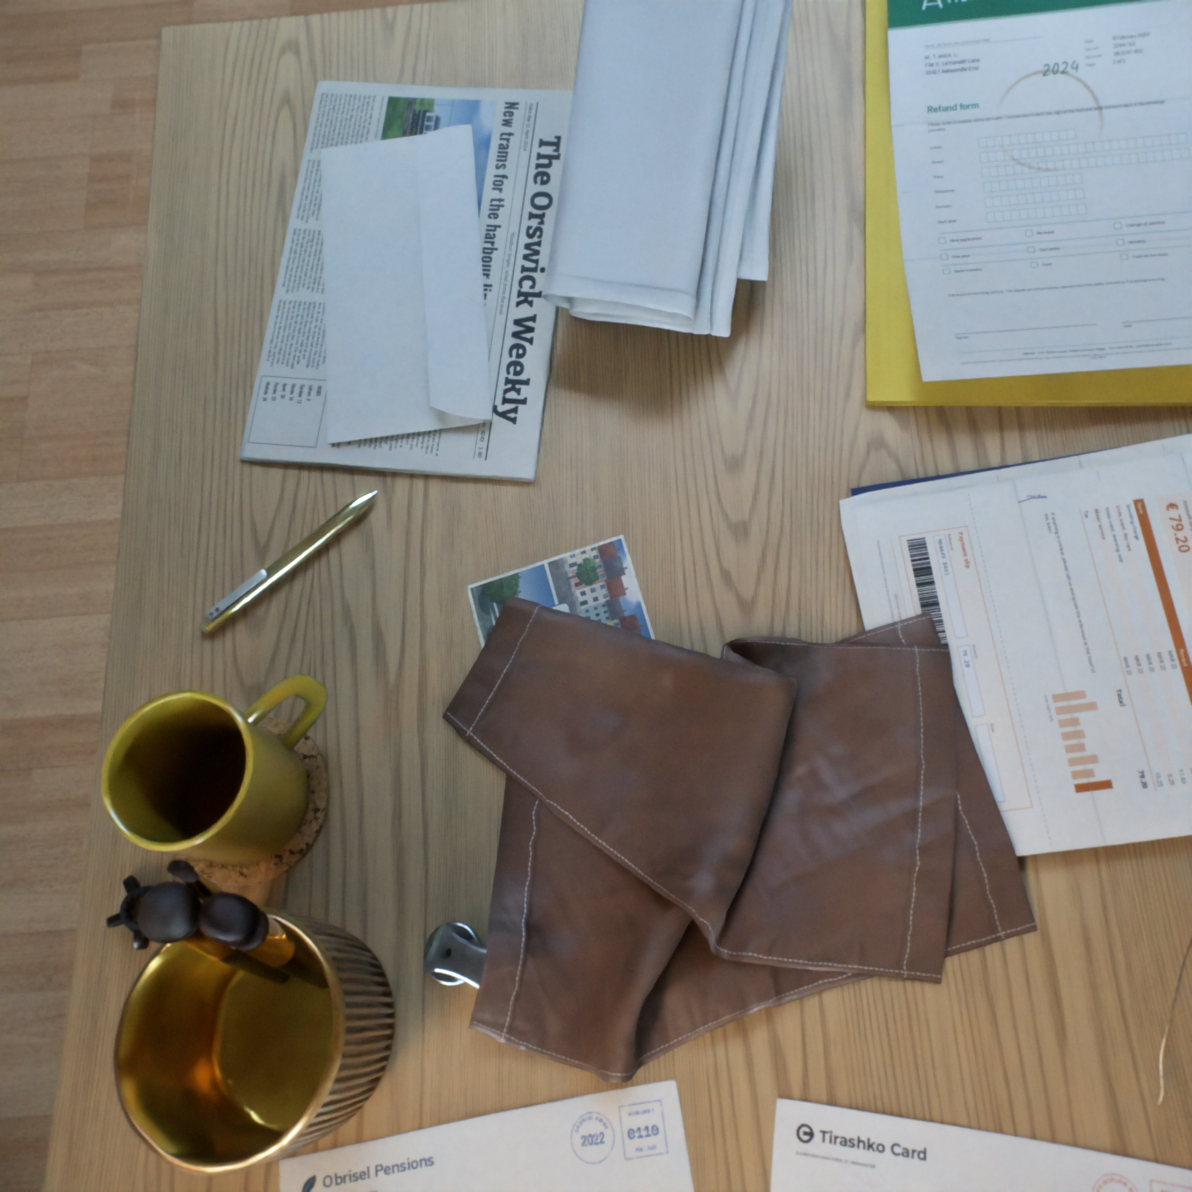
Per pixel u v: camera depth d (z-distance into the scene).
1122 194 0.757
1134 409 0.718
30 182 1.786
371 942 0.661
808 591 0.702
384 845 0.678
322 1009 0.648
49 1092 1.372
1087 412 0.721
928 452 0.722
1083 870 0.638
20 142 1.811
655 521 0.725
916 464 0.721
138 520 0.759
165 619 0.735
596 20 0.723
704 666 0.670
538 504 0.736
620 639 0.689
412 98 0.838
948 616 0.680
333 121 0.838
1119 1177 0.591
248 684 0.717
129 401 1.653
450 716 0.696
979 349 0.713
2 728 1.518
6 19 1.887
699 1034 0.625
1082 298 0.727
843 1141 0.607
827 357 0.749
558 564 0.722
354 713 0.705
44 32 1.873
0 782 1.495
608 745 0.678
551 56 0.844
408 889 0.669
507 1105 0.628
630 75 0.722
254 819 0.615
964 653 0.673
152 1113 0.564
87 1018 0.664
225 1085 0.639
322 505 0.750
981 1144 0.601
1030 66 0.786
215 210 0.830
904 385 0.731
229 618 0.727
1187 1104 0.599
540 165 0.810
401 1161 0.624
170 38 0.881
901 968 0.628
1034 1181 0.594
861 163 0.792
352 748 0.698
